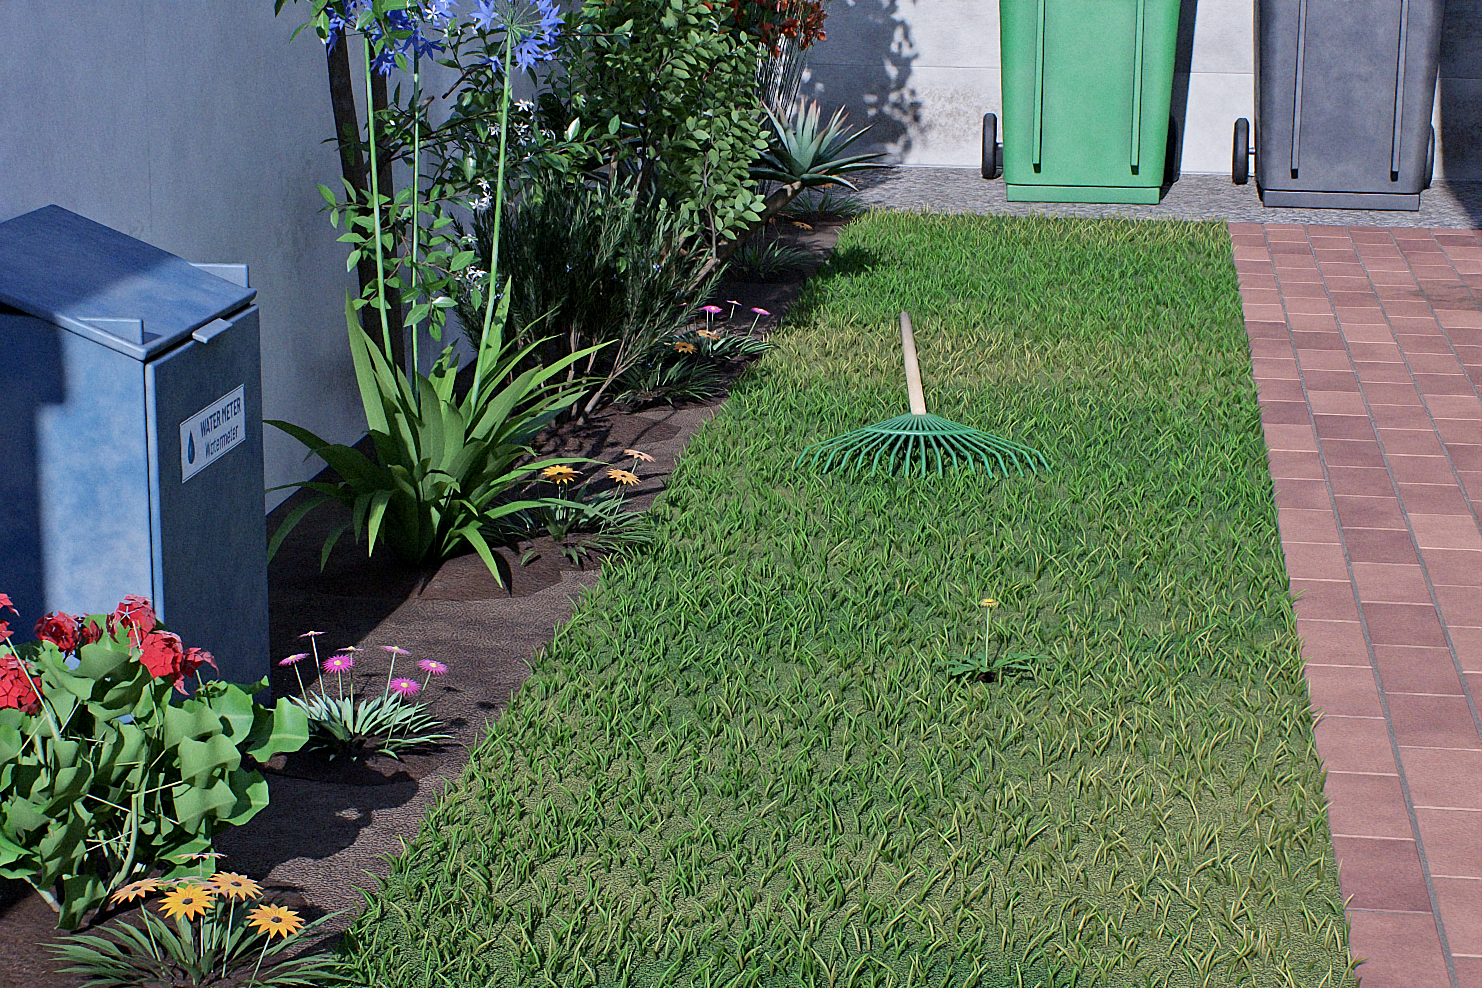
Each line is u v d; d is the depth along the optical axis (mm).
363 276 4805
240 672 3584
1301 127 8267
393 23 4154
